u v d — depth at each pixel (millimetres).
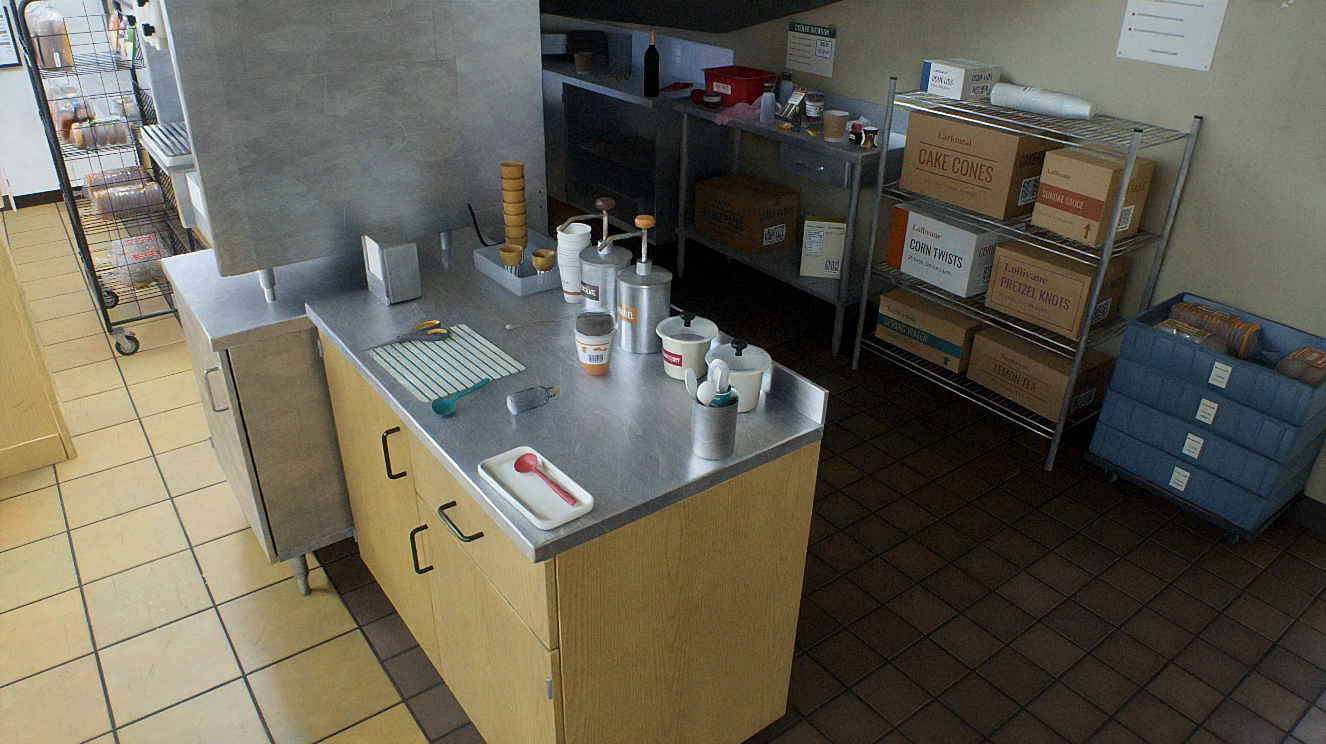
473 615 1726
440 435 1577
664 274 1835
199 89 1858
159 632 2341
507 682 1670
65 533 2693
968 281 3241
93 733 2043
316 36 1959
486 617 1660
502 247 2201
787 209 4232
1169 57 2799
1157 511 2907
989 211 3085
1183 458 2706
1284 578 2612
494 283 2198
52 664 2226
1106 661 2316
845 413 3440
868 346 3967
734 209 4194
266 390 2138
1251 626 2431
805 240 3904
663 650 1622
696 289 4500
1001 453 3206
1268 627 2427
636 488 1448
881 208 3957
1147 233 2969
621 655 1551
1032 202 3135
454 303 2087
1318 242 2601
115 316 4101
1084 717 2151
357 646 2321
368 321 1991
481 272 2261
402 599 2187
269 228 2067
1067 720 2143
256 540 2692
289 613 2421
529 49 2890
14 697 2125
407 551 2009
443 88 2187
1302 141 2562
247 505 2402
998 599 2526
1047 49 3129
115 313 4131
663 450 1549
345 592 2504
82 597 2450
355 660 2278
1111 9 2907
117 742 2026
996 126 2910
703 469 1500
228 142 1936
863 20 3745
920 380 3689
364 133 2113
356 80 2051
